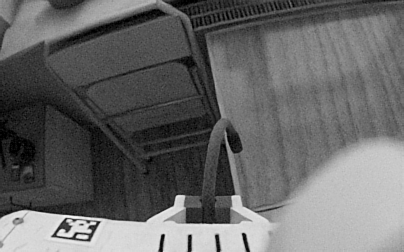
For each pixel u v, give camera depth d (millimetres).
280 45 754
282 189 640
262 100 715
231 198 174
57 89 1226
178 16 739
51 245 106
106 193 1494
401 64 677
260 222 144
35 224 119
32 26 784
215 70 766
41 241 107
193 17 860
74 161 1297
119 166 1529
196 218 165
